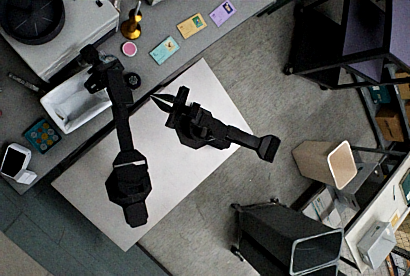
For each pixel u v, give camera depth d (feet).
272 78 7.556
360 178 7.622
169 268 7.458
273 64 7.487
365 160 9.717
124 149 2.355
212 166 4.124
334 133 8.834
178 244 7.422
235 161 7.604
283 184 8.394
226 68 6.992
